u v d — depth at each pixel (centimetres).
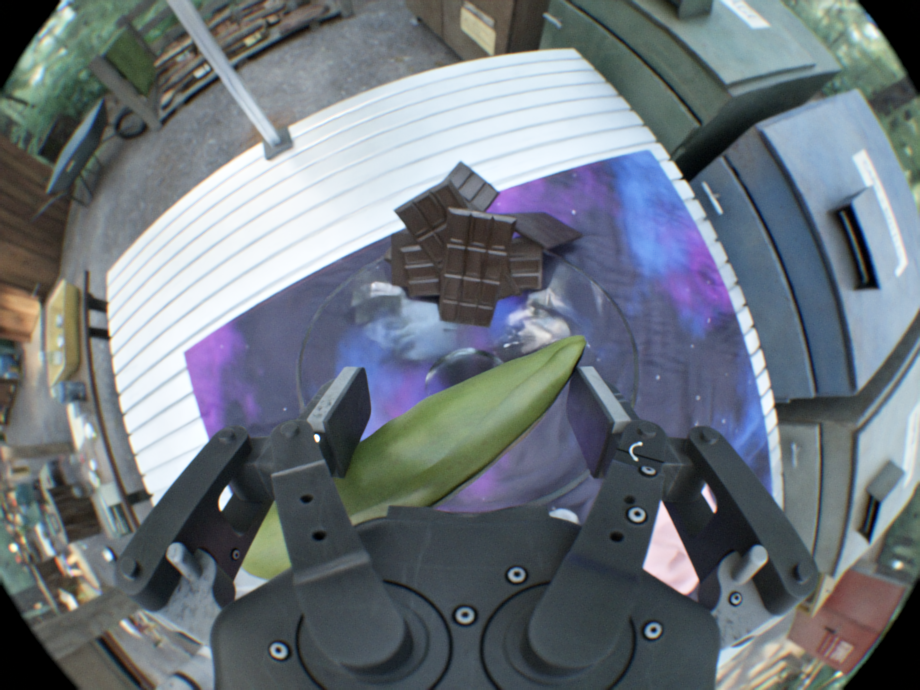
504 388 10.2
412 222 34.2
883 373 25.4
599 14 49.4
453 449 9.5
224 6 164.2
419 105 49.6
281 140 47.4
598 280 46.1
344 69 136.5
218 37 114.7
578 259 46.4
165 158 130.3
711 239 47.7
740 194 47.0
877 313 23.2
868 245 18.8
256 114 38.2
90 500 100.0
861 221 18.9
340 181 47.6
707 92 40.7
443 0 94.7
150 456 41.3
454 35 111.0
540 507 5.6
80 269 122.0
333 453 8.5
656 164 49.1
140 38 69.9
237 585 38.9
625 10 41.8
